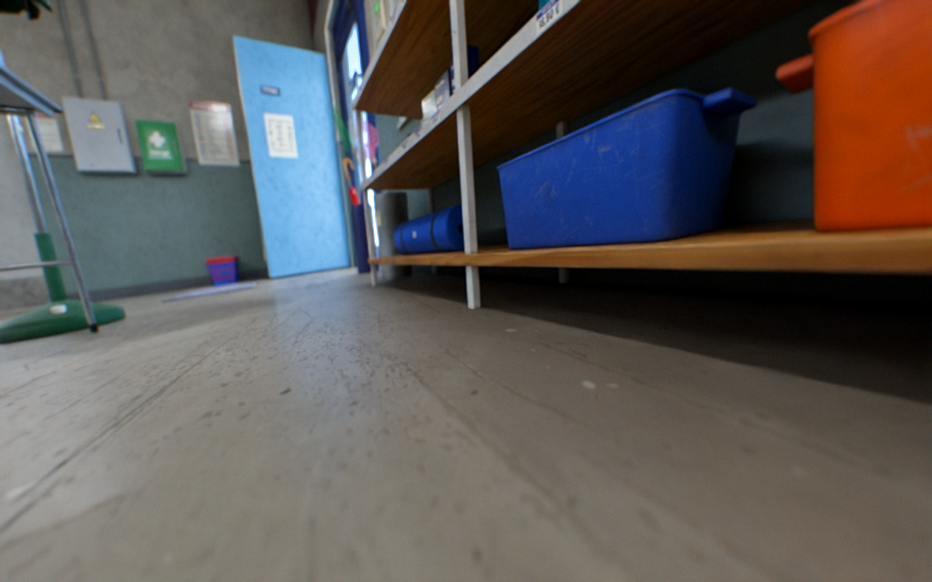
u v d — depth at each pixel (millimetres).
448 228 958
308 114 3516
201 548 195
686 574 149
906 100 238
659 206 406
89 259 3216
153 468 283
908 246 222
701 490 192
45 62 2951
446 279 1445
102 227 3247
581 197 501
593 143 465
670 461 218
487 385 363
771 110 543
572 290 844
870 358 319
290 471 256
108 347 847
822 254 257
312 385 425
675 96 373
